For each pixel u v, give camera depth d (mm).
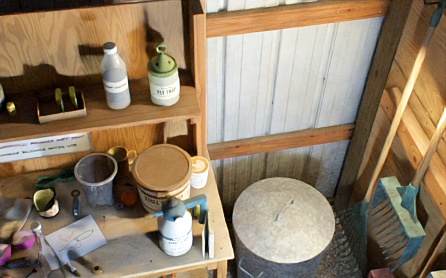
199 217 2165
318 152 3057
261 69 2523
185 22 2016
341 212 3263
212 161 2922
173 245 2117
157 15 1972
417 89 2230
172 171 2197
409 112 2284
